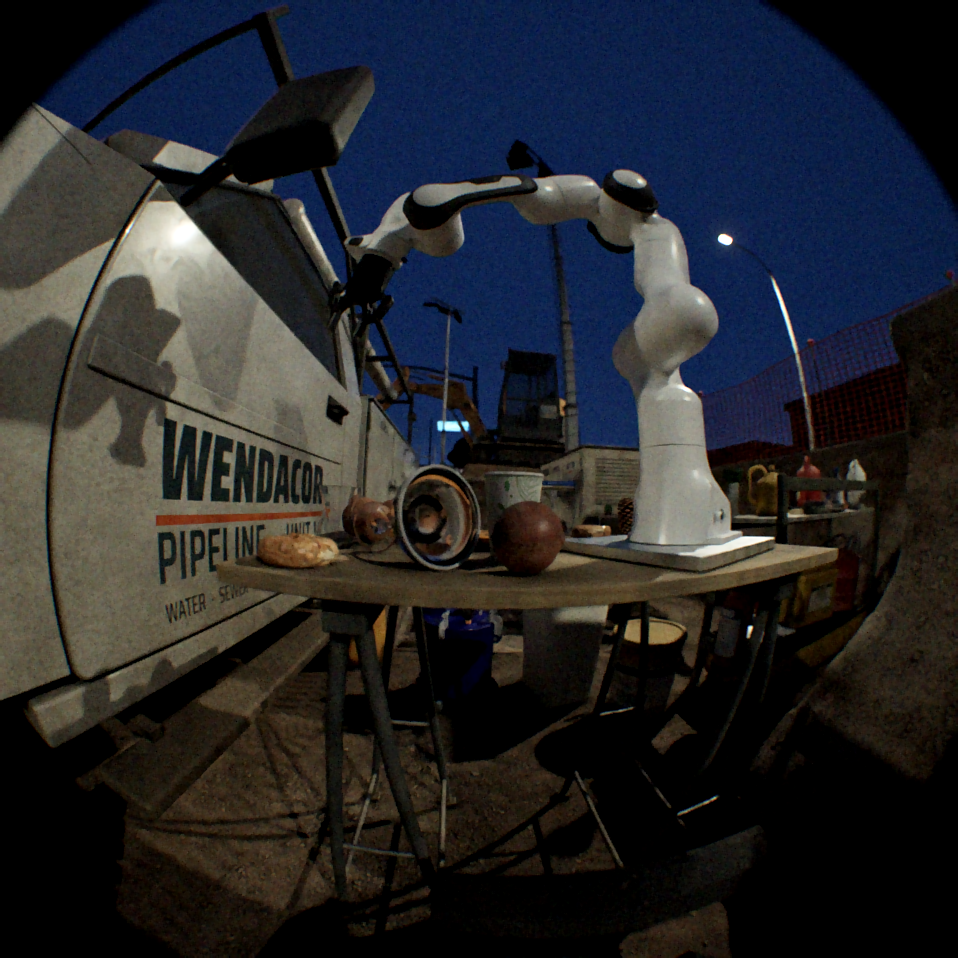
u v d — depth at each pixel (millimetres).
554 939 163
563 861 416
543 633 1302
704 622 1261
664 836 407
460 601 283
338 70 284
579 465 3090
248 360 715
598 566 383
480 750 961
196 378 532
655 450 461
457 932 208
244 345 687
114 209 205
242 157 286
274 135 269
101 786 239
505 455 6764
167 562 458
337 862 273
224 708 511
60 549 221
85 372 259
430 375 8717
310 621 1176
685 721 942
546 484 712
